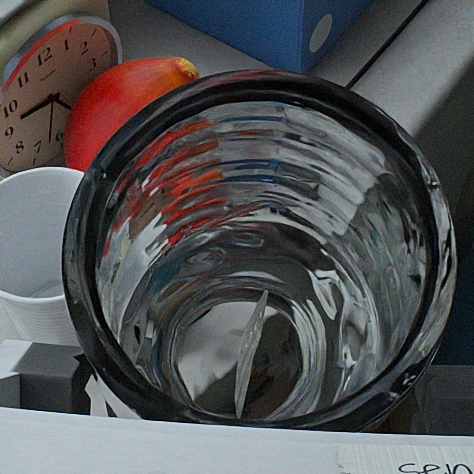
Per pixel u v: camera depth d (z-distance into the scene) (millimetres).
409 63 564
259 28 558
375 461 102
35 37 468
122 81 480
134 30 605
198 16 590
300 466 103
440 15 587
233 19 569
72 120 491
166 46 594
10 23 472
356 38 582
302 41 539
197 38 595
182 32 600
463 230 756
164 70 481
